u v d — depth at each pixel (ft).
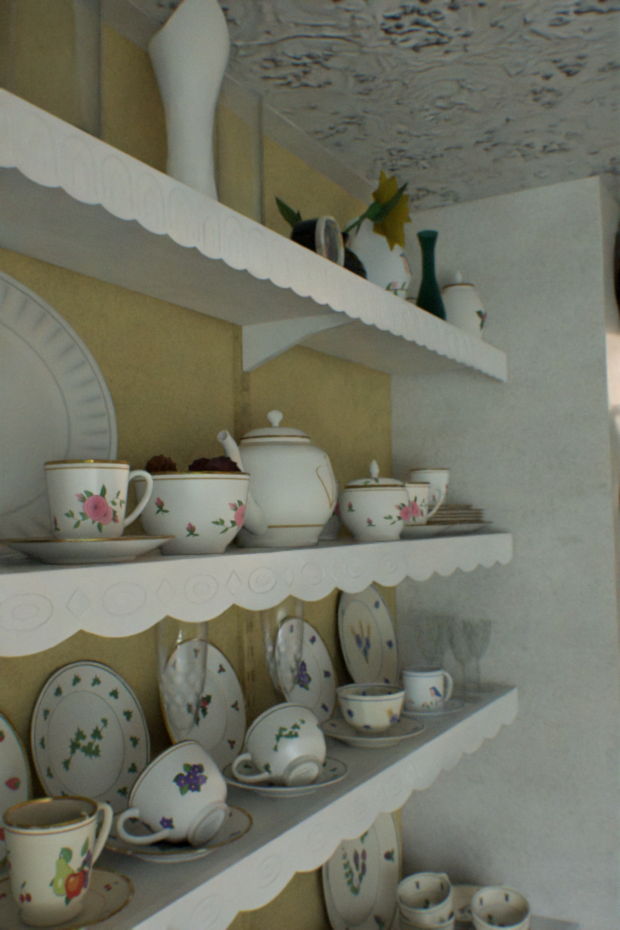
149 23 3.262
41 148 1.948
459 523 4.530
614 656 4.708
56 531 2.286
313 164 4.591
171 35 2.739
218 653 3.632
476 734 4.291
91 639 3.049
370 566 3.330
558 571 4.867
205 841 2.579
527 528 4.959
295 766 3.008
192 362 3.635
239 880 2.489
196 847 2.559
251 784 3.135
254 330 3.873
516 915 4.318
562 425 4.887
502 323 5.073
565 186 4.929
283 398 4.268
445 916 4.320
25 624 1.846
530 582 4.939
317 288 3.054
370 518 3.688
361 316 3.355
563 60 3.609
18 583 1.838
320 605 4.500
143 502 2.422
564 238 4.921
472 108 4.018
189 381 3.611
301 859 2.786
